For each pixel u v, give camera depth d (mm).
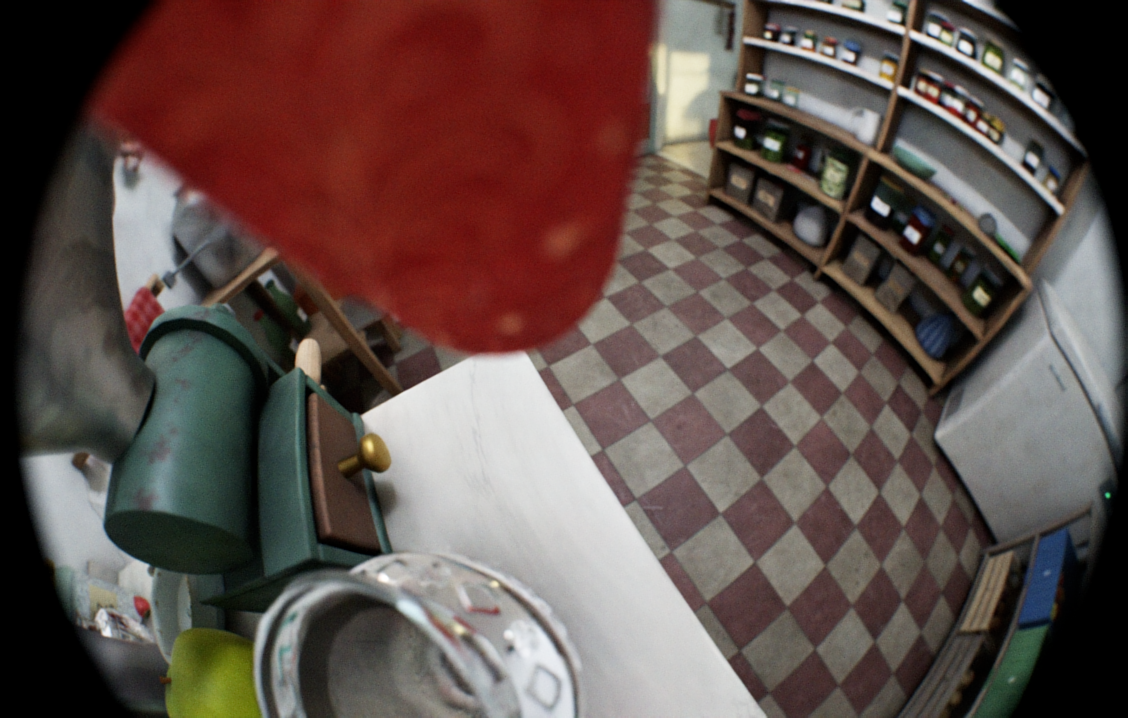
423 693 106
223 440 89
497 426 210
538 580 155
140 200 253
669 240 1721
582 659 128
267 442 129
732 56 2124
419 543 168
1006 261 432
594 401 1186
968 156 510
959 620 392
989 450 562
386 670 103
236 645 77
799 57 1003
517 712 60
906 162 722
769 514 886
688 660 122
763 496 923
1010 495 439
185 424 71
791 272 1531
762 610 717
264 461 123
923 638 457
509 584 95
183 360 81
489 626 78
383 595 59
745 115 1352
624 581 151
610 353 1302
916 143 742
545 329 54
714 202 1985
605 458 1060
